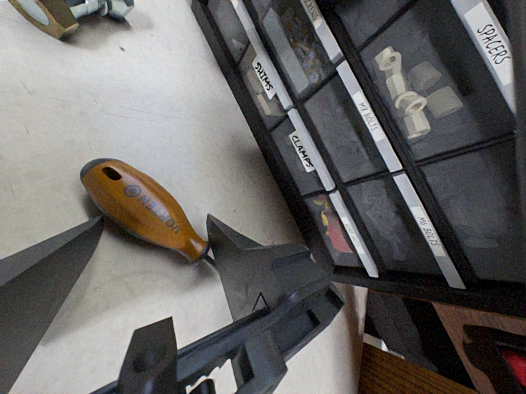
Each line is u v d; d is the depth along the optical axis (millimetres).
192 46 203
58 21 97
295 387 134
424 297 138
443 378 165
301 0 127
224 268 91
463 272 124
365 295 283
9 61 89
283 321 52
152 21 172
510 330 267
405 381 175
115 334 80
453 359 420
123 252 92
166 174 125
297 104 175
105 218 92
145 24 164
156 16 179
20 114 85
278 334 58
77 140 96
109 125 110
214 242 104
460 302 122
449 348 419
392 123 125
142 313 89
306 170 195
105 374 74
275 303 55
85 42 119
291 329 61
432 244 125
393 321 504
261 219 177
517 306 103
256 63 194
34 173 81
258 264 66
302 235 217
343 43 131
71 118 98
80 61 112
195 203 132
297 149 194
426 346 457
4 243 68
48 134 89
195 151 150
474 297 116
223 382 102
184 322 100
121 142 112
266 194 198
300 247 70
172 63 170
